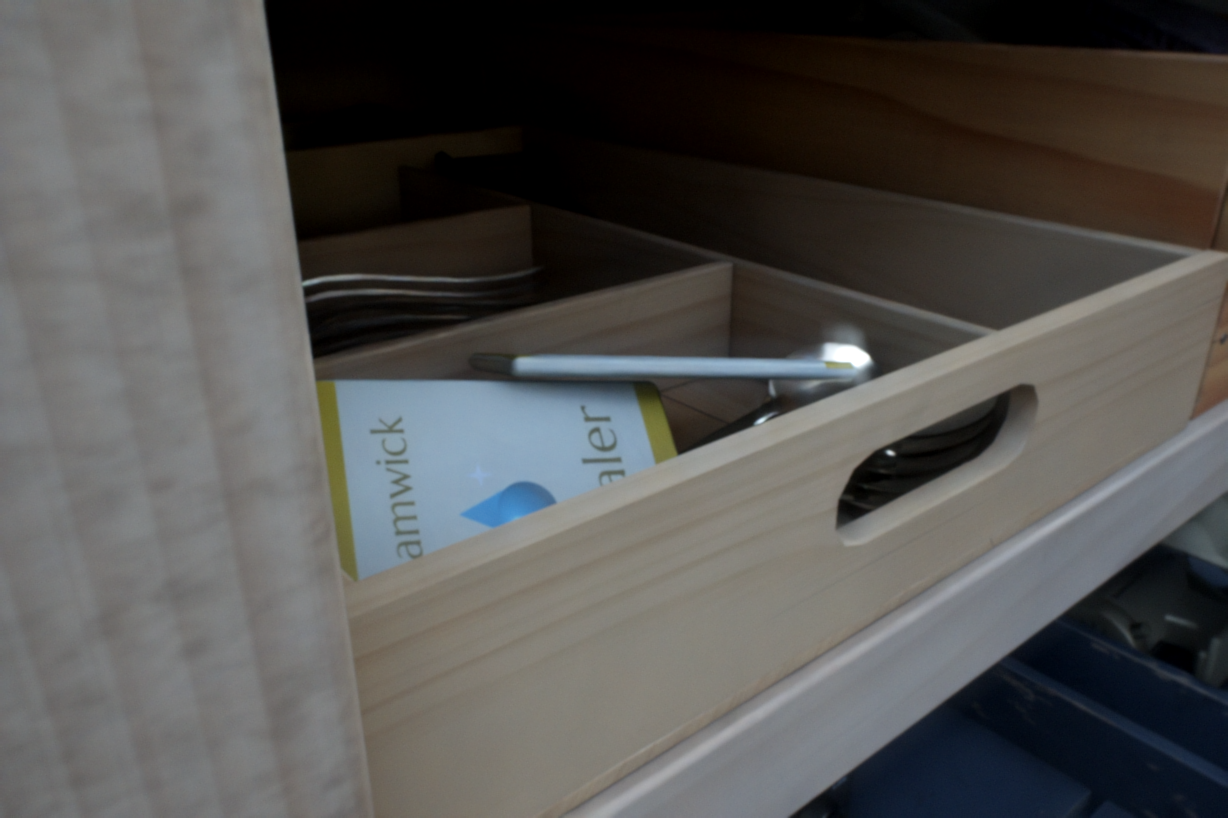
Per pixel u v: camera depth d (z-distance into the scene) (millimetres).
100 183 81
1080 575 308
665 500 174
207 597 99
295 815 115
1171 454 327
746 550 195
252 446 97
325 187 523
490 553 154
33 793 94
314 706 112
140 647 96
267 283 93
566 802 184
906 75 398
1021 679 673
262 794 111
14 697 90
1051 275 357
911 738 697
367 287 414
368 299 416
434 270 432
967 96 380
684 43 488
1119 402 294
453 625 152
